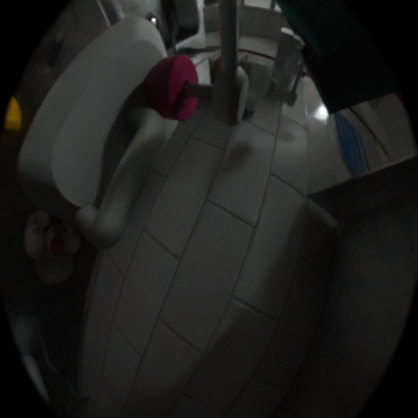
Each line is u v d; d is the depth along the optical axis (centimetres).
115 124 6.1
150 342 14.6
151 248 18.6
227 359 12.9
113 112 5.6
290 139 20.6
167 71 5.4
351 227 10.6
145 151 5.8
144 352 14.1
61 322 12.1
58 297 12.2
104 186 7.1
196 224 18.6
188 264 17.3
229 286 15.8
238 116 6.6
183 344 14.2
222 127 23.1
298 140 20.4
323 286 13.0
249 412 9.1
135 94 6.5
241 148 21.1
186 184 20.6
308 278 14.0
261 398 9.7
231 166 20.4
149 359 13.7
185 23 25.6
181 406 10.6
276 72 21.0
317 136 20.2
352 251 9.5
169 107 7.2
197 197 19.7
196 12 21.1
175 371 12.9
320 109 22.9
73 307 14.8
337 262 12.2
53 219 8.7
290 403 6.9
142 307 16.3
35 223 6.4
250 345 13.1
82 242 18.6
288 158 19.5
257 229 17.2
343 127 19.4
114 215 5.2
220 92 5.5
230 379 11.8
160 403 10.8
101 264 19.1
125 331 15.3
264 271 15.6
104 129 5.5
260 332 13.4
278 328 13.0
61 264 10.9
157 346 14.3
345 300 8.1
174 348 14.1
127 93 5.8
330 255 13.9
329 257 13.9
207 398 11.0
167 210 19.9
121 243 19.6
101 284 18.0
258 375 11.3
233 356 12.9
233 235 17.5
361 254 7.6
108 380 11.8
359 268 7.4
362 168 15.3
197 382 12.1
